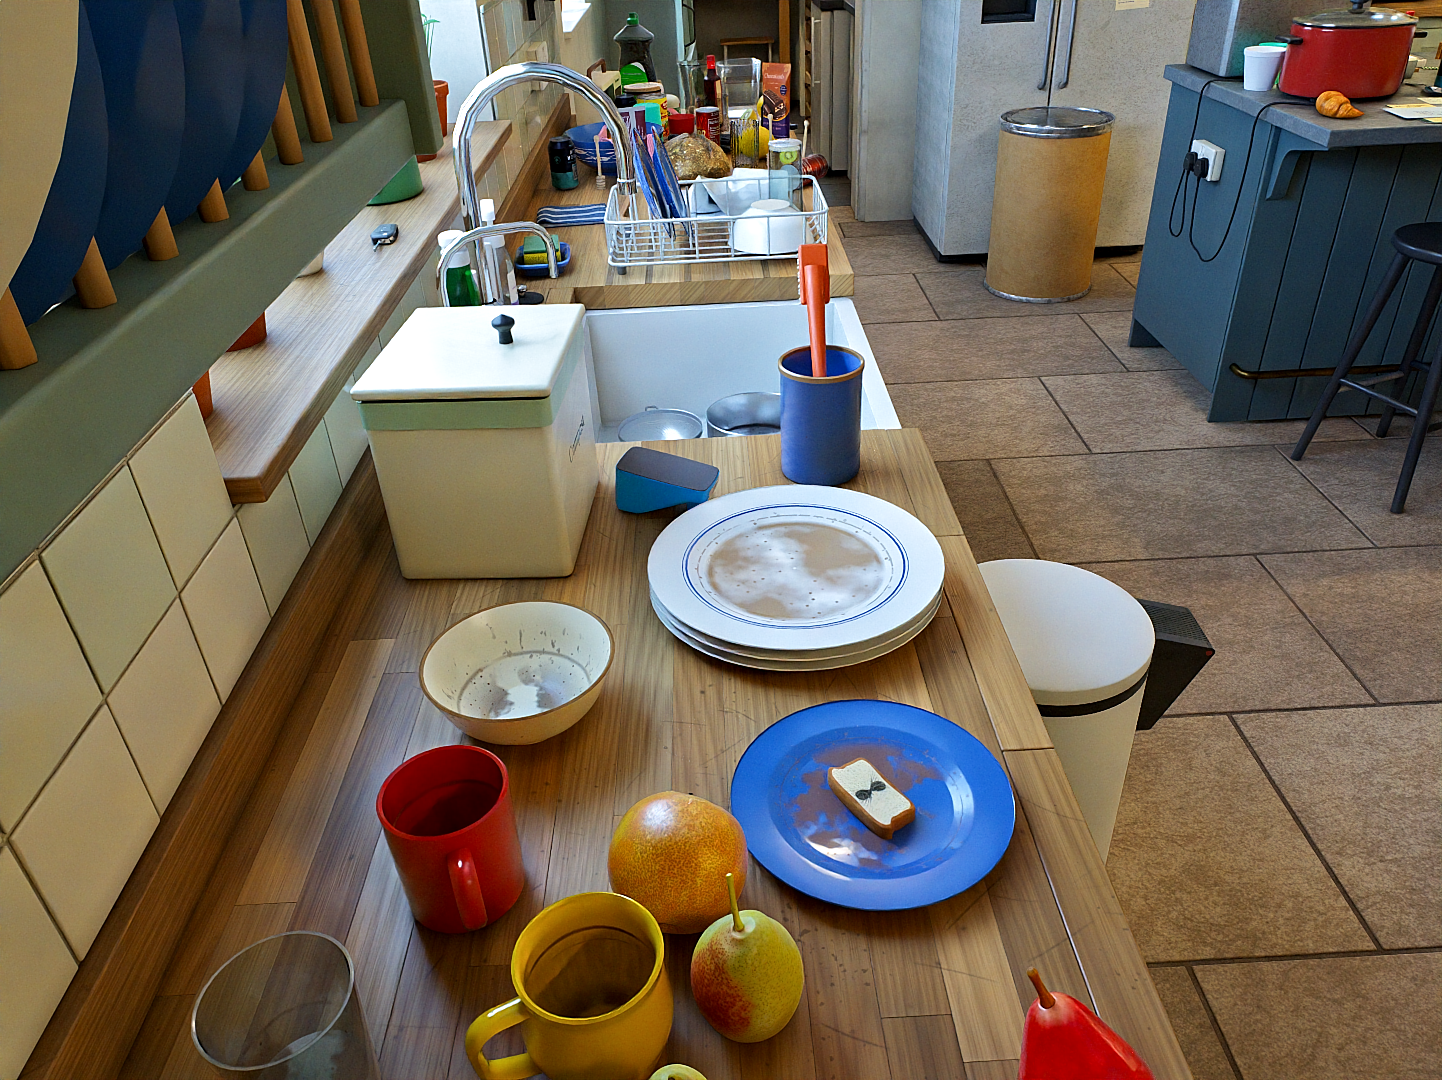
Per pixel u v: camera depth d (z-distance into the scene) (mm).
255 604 848
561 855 732
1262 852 1836
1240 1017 1579
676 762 804
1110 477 2962
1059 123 3868
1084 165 3873
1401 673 2216
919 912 680
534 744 827
